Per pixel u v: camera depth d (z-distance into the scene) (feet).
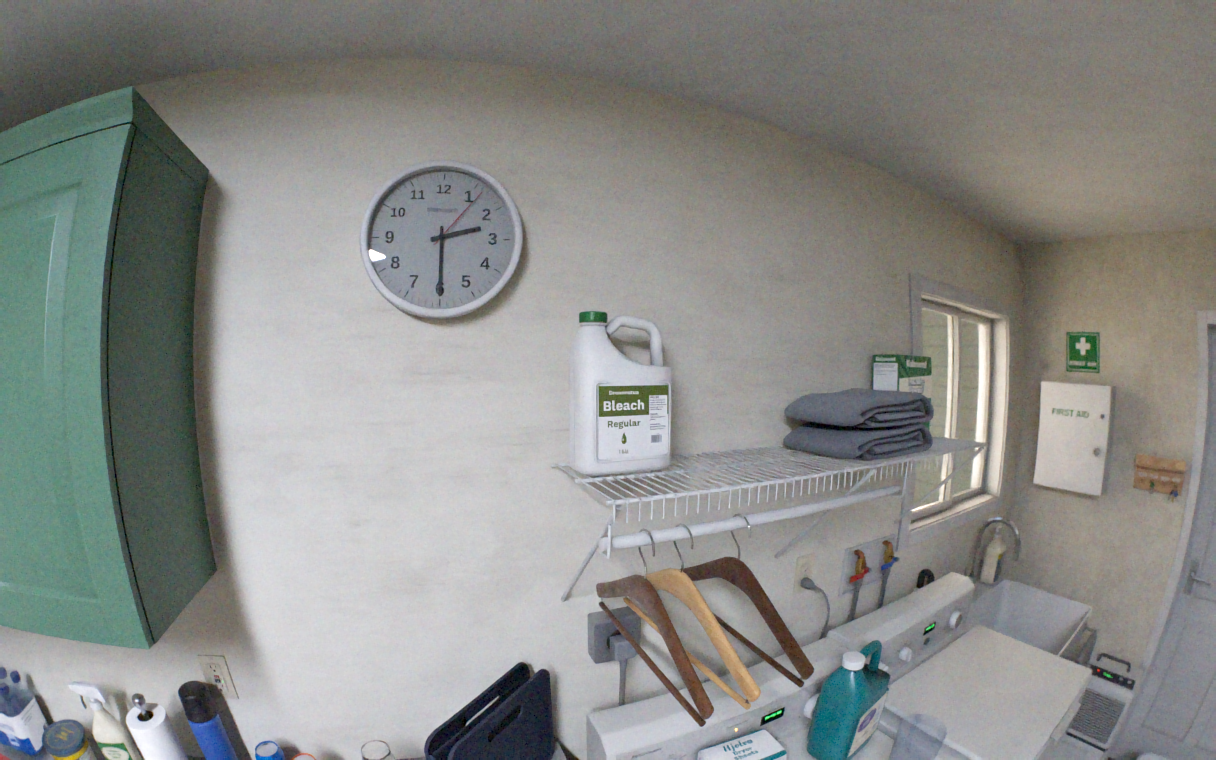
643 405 2.815
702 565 3.003
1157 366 3.535
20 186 0.959
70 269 1.186
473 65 2.728
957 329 5.118
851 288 4.060
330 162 2.496
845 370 4.096
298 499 2.628
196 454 2.292
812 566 4.152
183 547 1.990
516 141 2.901
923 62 2.231
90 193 1.176
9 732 1.154
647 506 3.475
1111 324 4.213
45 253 1.109
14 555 1.096
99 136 1.138
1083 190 3.158
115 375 1.427
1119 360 4.142
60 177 1.078
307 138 2.415
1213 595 2.448
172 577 1.805
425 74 2.625
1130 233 3.636
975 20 1.626
